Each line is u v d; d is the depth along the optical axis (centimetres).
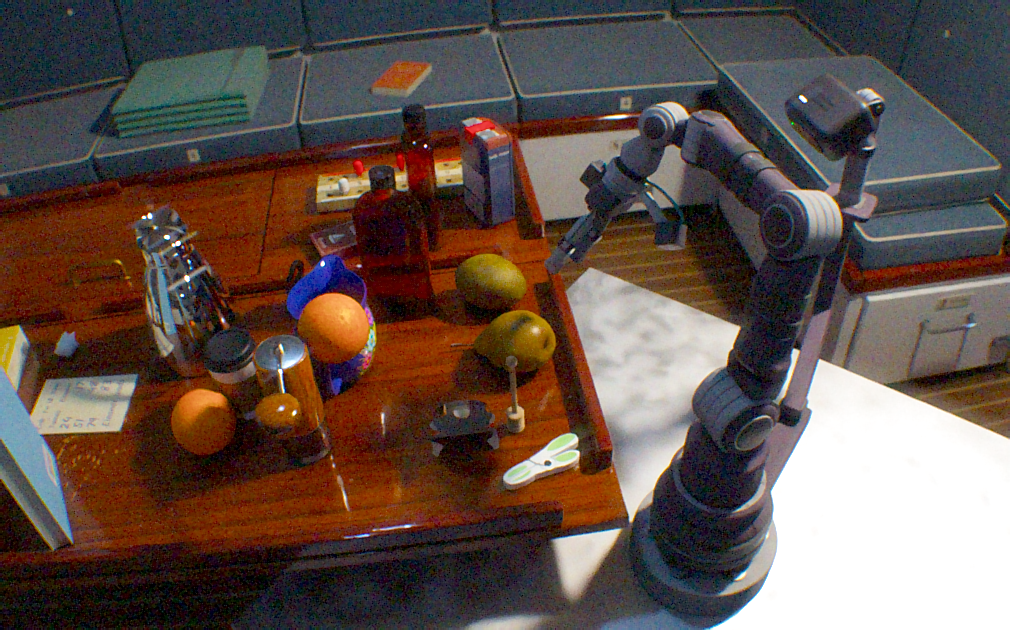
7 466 73.6
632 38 248.7
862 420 106.4
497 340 96.6
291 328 109.3
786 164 180.9
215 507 87.2
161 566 80.4
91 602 158.3
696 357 117.6
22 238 131.4
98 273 121.7
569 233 86.4
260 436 95.0
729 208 238.7
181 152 216.0
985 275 171.3
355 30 251.7
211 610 157.4
